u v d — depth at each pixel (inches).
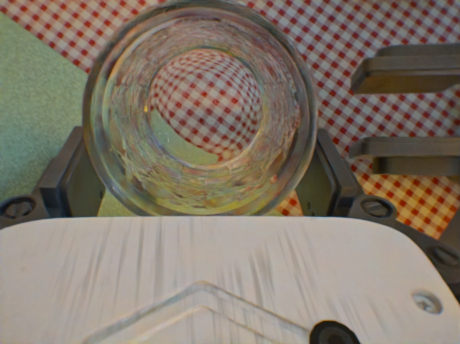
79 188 4.71
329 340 2.26
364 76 5.56
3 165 9.74
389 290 2.64
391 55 5.63
